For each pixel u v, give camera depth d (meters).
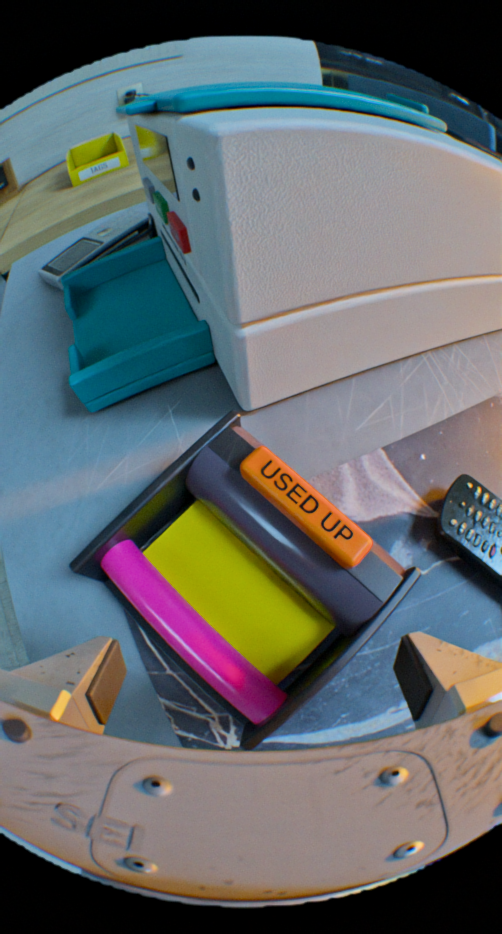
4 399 0.244
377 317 0.174
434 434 0.207
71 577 0.190
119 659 0.099
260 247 0.114
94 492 0.209
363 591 0.139
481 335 0.240
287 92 0.072
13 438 0.229
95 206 0.377
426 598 0.172
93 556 0.153
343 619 0.143
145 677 0.168
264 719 0.129
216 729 0.154
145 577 0.157
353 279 0.143
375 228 0.118
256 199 0.094
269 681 0.142
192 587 0.169
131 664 0.171
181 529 0.180
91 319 0.242
